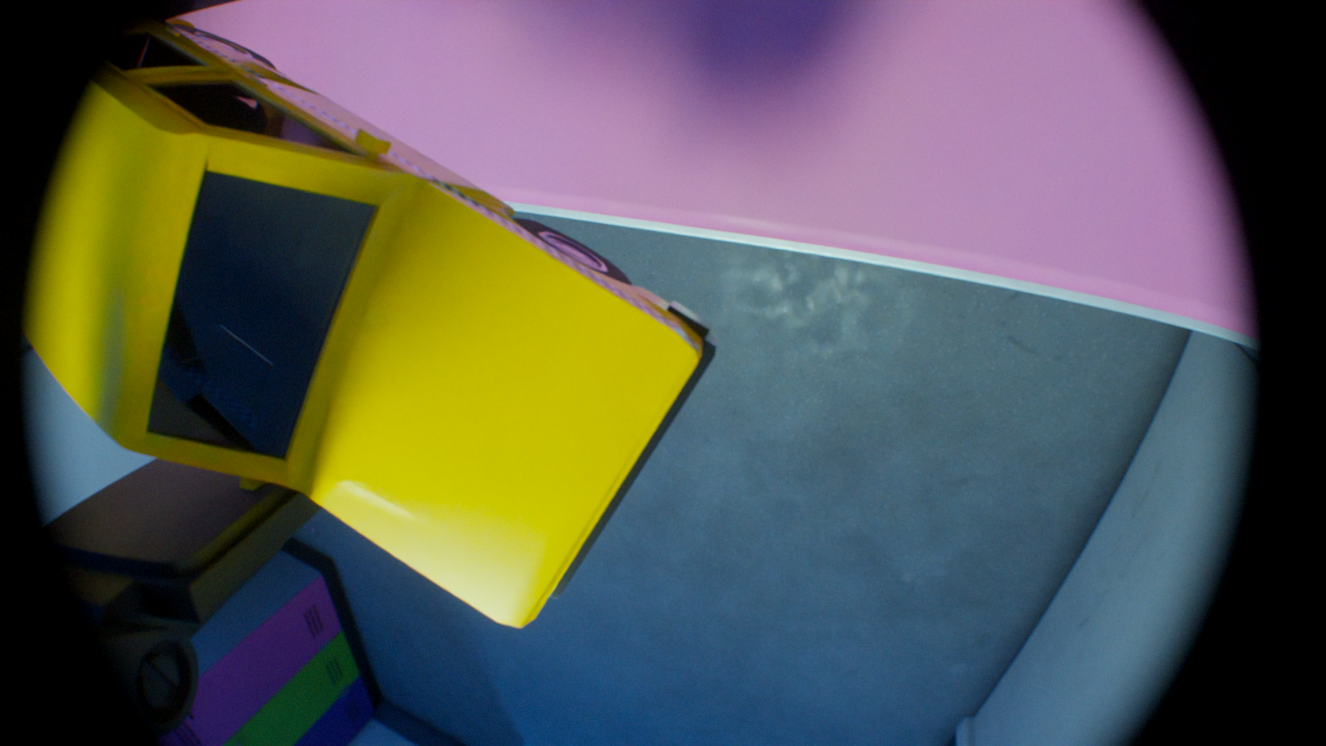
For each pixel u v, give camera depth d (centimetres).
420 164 6.8
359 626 205.8
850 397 90.5
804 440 97.1
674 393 6.3
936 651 104.1
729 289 91.2
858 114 11.2
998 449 83.9
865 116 11.1
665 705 146.3
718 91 12.1
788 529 106.2
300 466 7.2
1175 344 67.4
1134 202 9.7
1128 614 65.0
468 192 6.8
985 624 97.3
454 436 6.7
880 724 118.4
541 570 7.0
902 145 11.1
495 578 7.1
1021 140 10.1
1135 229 9.9
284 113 6.0
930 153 10.9
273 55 16.6
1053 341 74.6
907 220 11.6
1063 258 10.7
